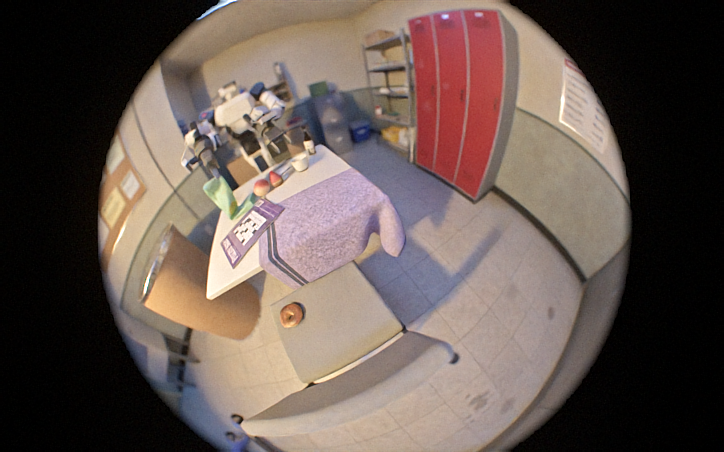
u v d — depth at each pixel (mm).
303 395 208
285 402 177
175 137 557
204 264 613
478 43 336
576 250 515
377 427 388
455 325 749
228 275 367
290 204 521
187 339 658
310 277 520
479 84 602
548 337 391
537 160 735
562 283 568
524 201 1050
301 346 434
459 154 1181
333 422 98
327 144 2195
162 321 423
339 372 675
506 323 636
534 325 522
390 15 704
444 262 1038
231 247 433
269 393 536
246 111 639
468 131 960
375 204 458
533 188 895
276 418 94
